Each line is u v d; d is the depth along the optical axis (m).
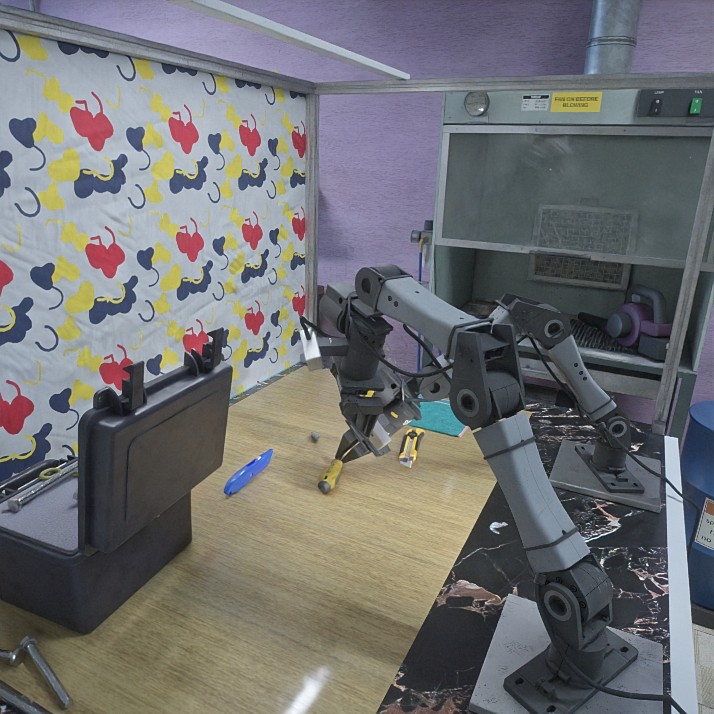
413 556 0.966
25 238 0.972
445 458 1.293
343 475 1.209
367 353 0.931
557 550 0.693
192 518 1.048
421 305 0.803
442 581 0.910
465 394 0.745
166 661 0.748
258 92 1.459
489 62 2.217
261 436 1.367
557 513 0.725
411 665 0.755
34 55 0.931
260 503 1.101
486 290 2.344
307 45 1.105
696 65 1.922
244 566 0.929
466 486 1.182
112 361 1.186
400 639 0.796
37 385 1.040
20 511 0.808
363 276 0.884
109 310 1.157
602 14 1.825
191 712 0.679
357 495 1.138
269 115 1.516
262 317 1.646
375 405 0.943
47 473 0.912
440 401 1.593
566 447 1.330
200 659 0.753
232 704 0.691
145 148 1.169
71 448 1.130
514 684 0.703
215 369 0.825
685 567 0.963
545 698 0.685
